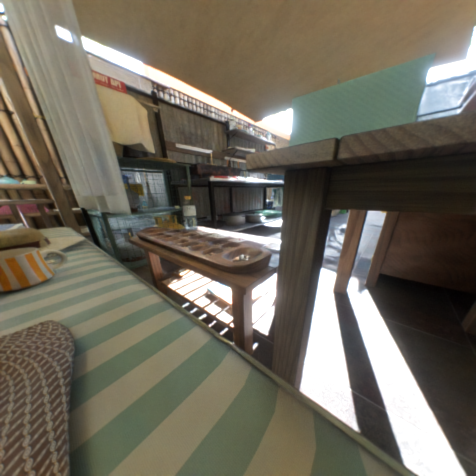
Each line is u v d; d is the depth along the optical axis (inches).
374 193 8.06
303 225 10.25
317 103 7.82
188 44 64.90
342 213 151.94
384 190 7.80
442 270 29.49
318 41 64.46
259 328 26.69
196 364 7.78
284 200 10.52
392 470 5.06
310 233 10.13
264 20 55.48
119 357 8.17
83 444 5.37
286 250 11.55
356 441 5.63
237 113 140.47
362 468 4.94
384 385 18.56
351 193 8.63
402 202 7.55
